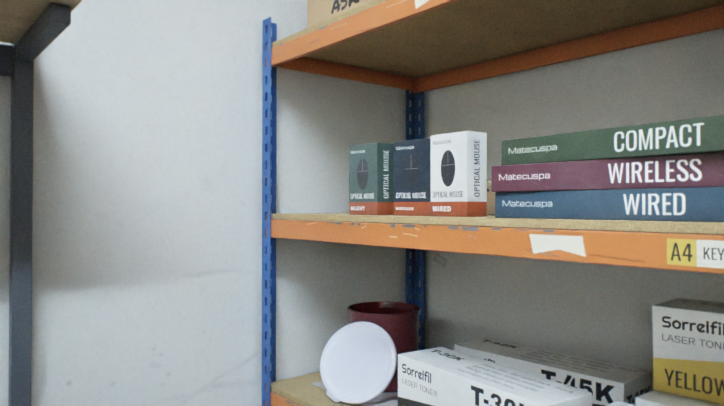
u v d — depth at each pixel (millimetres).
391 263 1591
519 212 828
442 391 973
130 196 1155
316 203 1437
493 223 824
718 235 600
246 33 1320
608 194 727
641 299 1151
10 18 854
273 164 1336
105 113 1127
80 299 1096
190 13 1237
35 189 1050
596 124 1227
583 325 1246
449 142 945
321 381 1323
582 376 950
